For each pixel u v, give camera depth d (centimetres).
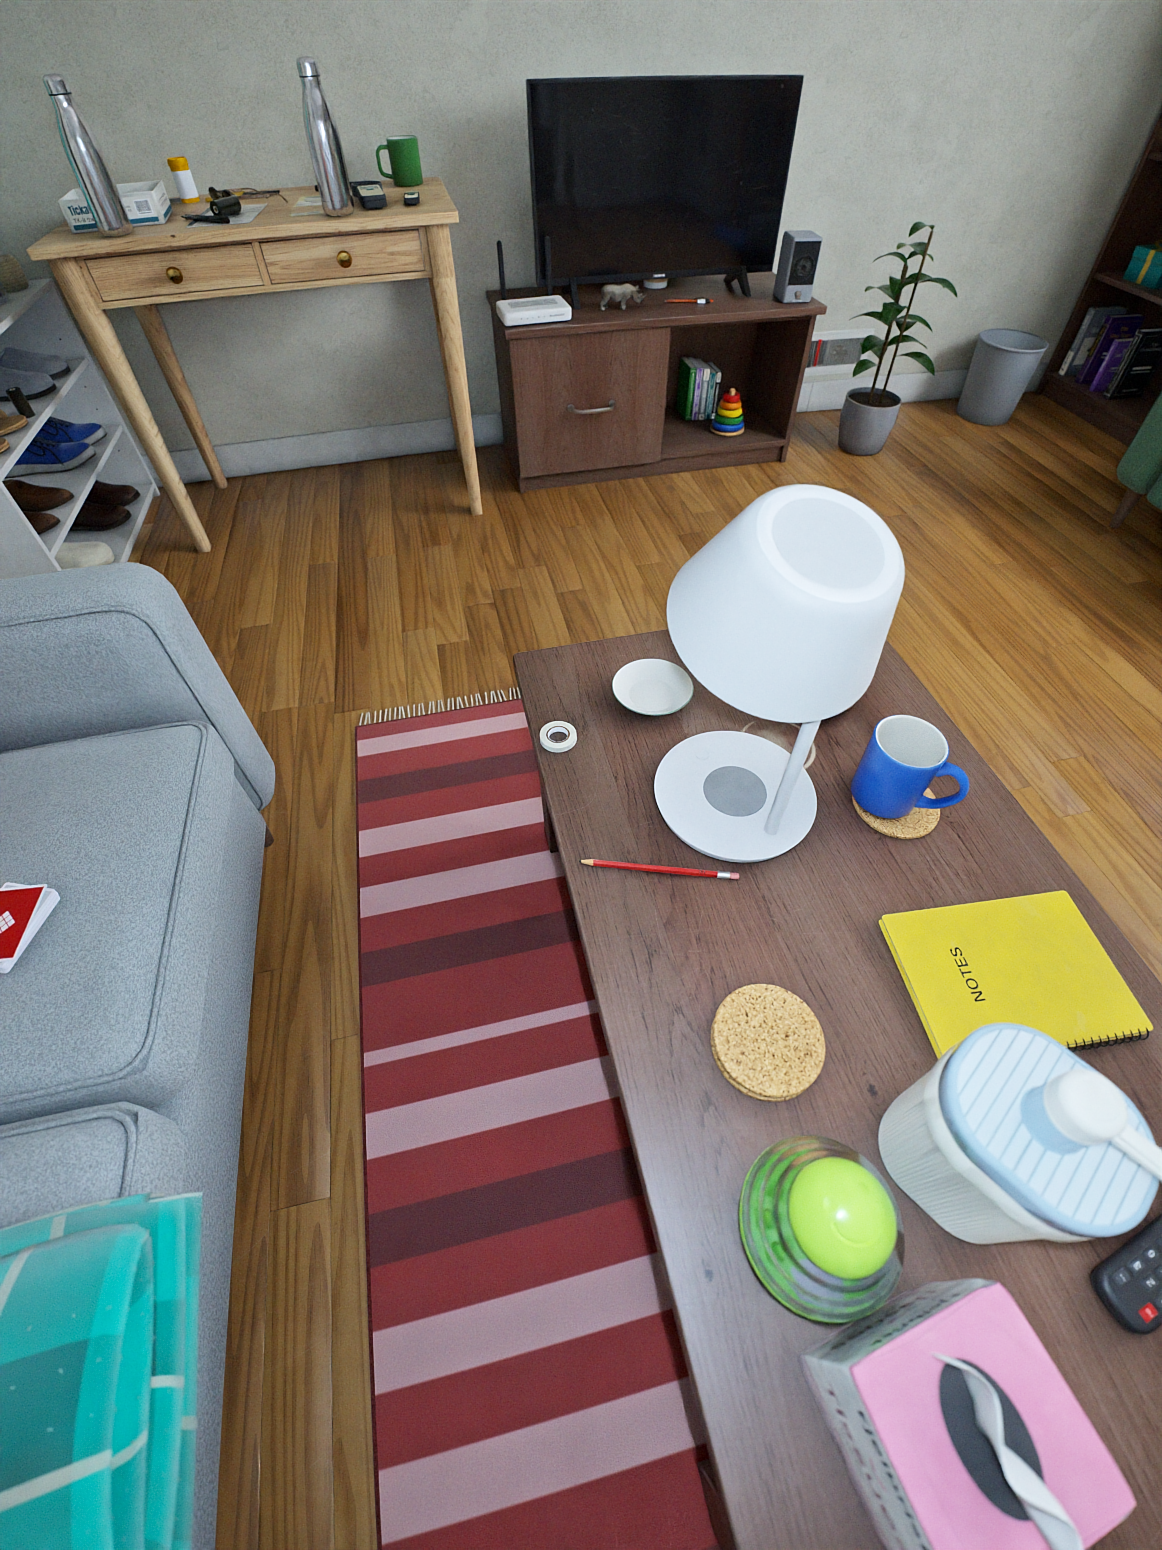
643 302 189.5
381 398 216.3
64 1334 39.2
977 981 62.5
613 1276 82.9
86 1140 56.4
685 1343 46.7
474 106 167.9
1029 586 179.1
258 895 102.2
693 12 163.1
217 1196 72.6
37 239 166.4
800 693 52.7
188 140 159.8
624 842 74.6
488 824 128.5
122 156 158.9
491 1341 78.7
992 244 222.1
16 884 69.9
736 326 221.5
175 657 86.8
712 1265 49.6
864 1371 36.4
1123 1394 44.1
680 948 66.3
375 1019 104.3
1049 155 204.8
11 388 151.6
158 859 74.8
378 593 178.5
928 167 200.7
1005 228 219.0
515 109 170.2
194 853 77.6
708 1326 47.2
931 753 73.0
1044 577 181.9
